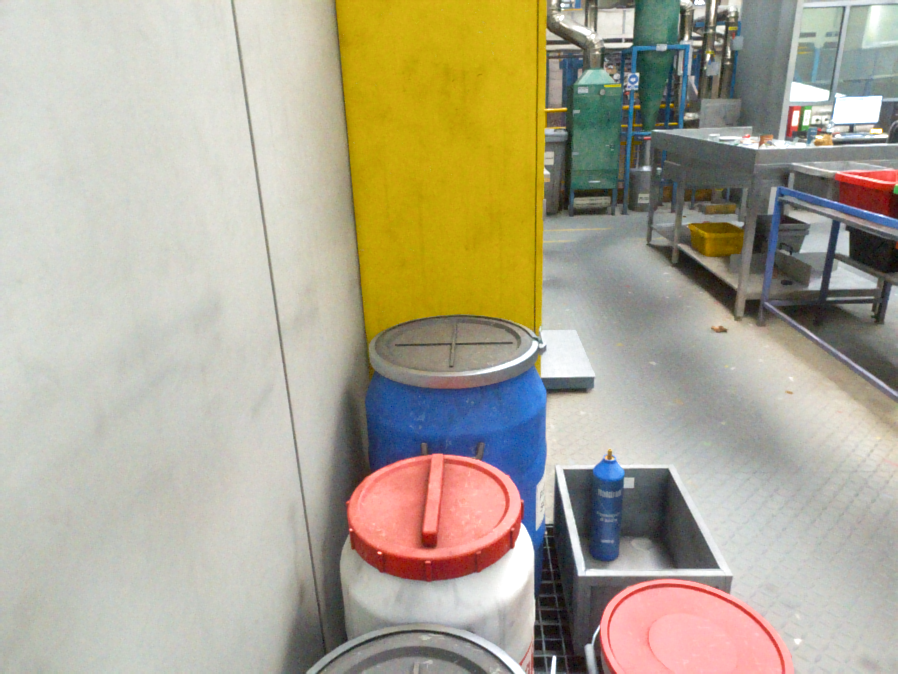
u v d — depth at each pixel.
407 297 1.567
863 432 2.413
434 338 1.365
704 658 0.989
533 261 1.522
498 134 1.421
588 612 1.266
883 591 1.654
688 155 4.326
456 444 1.189
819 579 1.703
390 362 1.232
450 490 1.018
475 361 1.236
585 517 1.639
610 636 1.038
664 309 3.867
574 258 5.163
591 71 6.564
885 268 3.024
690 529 1.415
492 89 1.388
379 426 1.260
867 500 2.018
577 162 6.744
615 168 6.751
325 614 1.159
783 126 6.017
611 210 6.935
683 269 4.720
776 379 2.880
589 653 1.063
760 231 4.292
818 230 5.823
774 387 2.804
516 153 1.434
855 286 3.566
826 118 7.104
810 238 5.528
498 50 1.359
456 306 1.570
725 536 1.881
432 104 1.403
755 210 3.392
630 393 2.801
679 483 1.512
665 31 6.364
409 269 1.541
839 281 3.668
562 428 2.528
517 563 0.947
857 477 2.138
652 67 6.530
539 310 1.568
